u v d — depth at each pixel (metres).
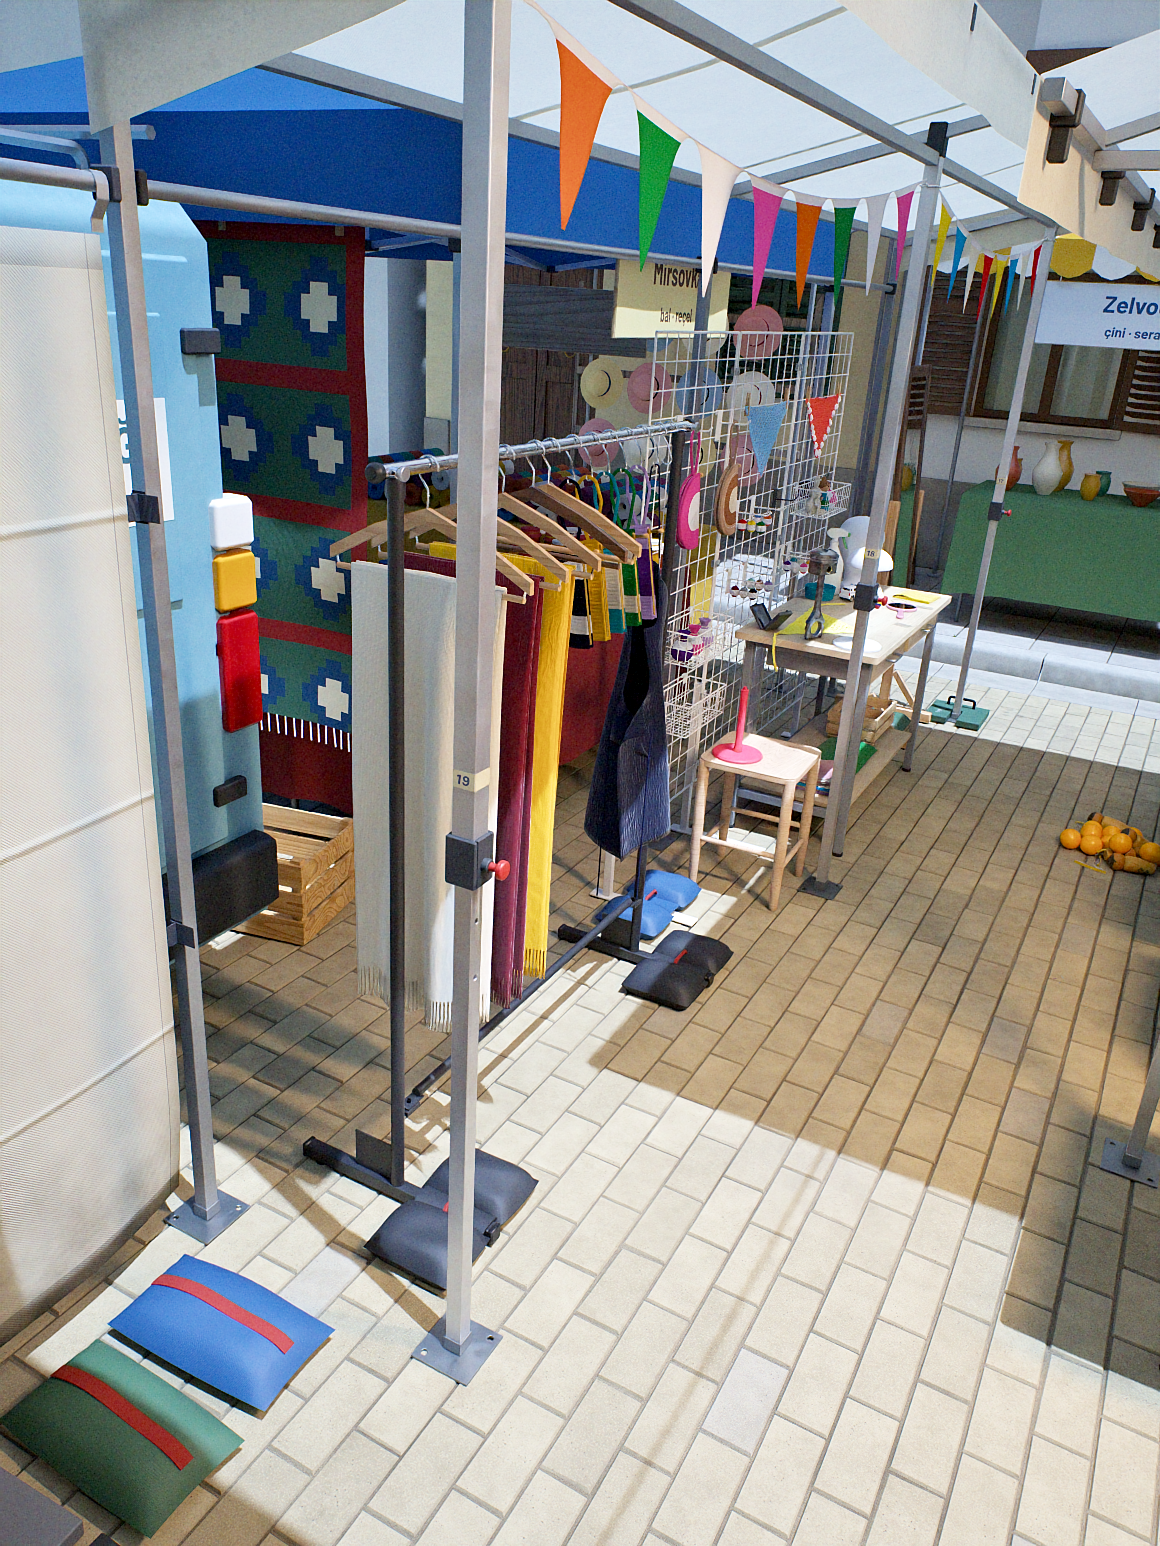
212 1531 1.777
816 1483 1.905
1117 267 5.707
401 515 1.887
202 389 2.423
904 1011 3.203
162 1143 2.191
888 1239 2.412
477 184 1.364
